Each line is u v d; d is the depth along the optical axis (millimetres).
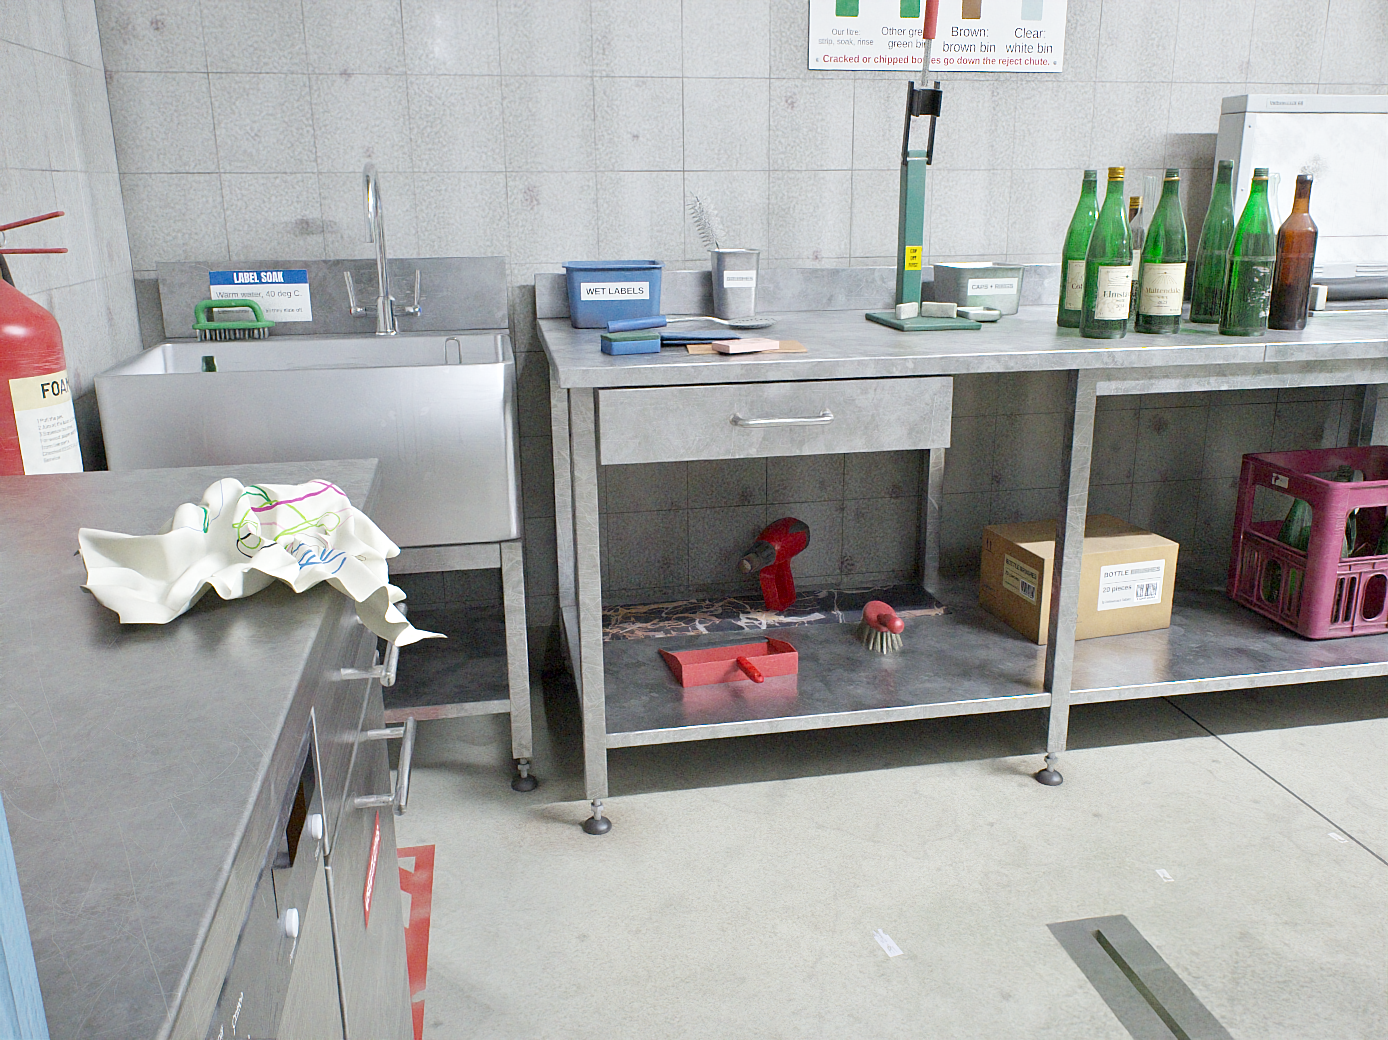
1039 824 2171
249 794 521
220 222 2463
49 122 2029
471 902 1946
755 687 2297
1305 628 2503
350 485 1064
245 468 1132
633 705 2221
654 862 2057
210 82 2388
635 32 2517
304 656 676
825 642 2521
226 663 665
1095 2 2688
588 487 1970
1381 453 2741
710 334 2188
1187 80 2780
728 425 1974
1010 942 1833
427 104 2477
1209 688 2329
